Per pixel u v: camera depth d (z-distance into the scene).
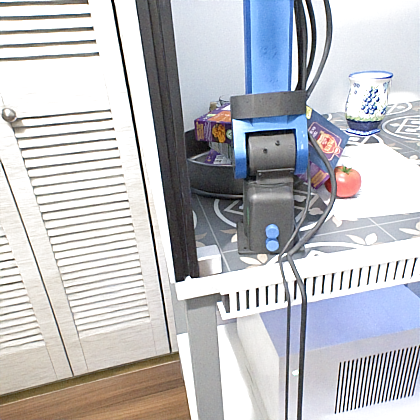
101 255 1.242
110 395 1.374
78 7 0.934
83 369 1.431
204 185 0.677
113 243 1.238
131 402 1.345
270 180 0.502
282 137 0.486
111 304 1.333
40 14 0.921
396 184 0.683
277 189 0.496
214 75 0.978
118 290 1.327
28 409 1.357
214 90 0.995
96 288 1.302
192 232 0.456
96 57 0.990
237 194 0.664
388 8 1.004
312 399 0.915
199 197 0.688
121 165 1.134
